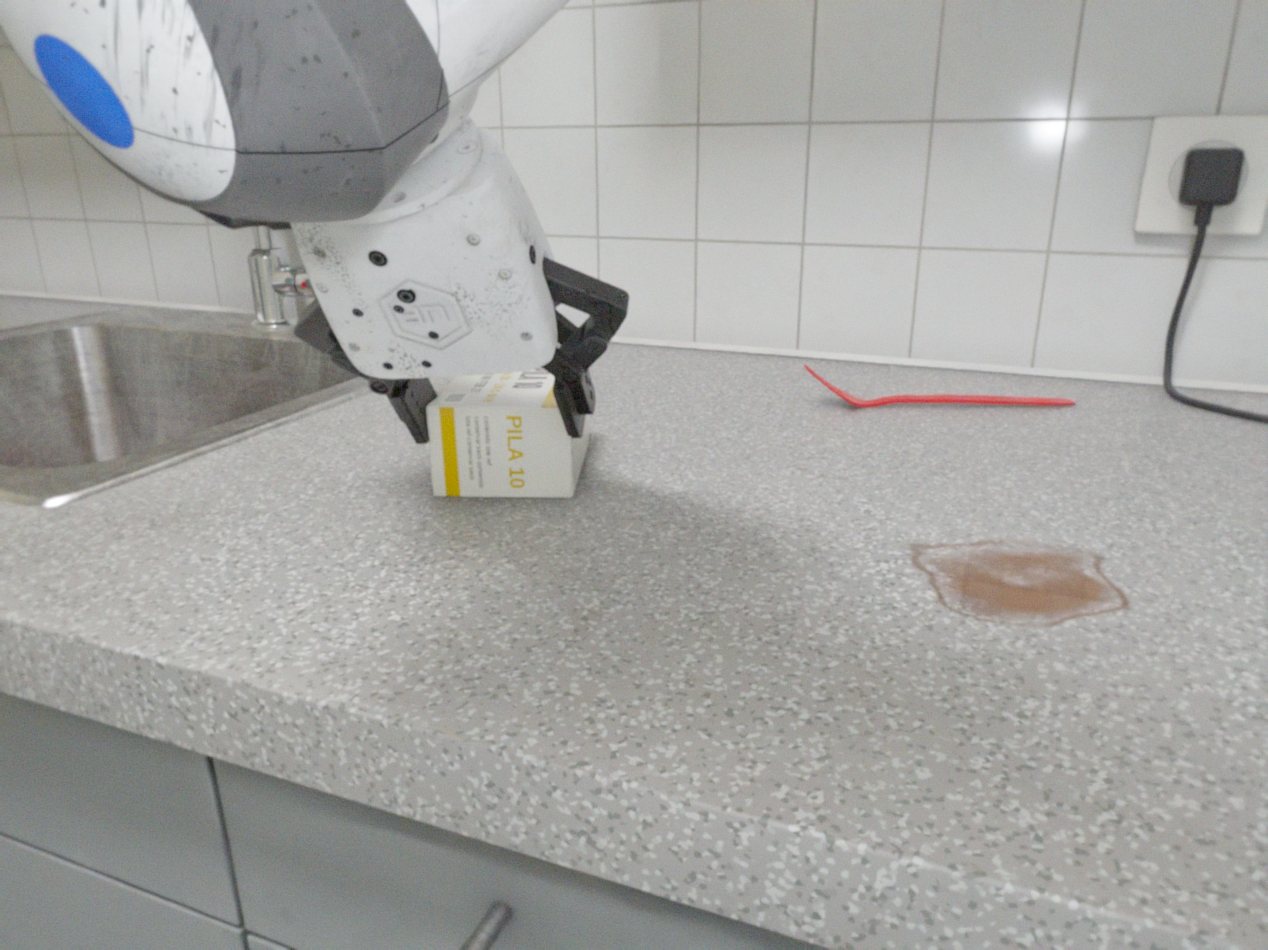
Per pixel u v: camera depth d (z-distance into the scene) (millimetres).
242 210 200
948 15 713
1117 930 230
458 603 388
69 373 1011
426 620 374
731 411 669
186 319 1033
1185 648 350
